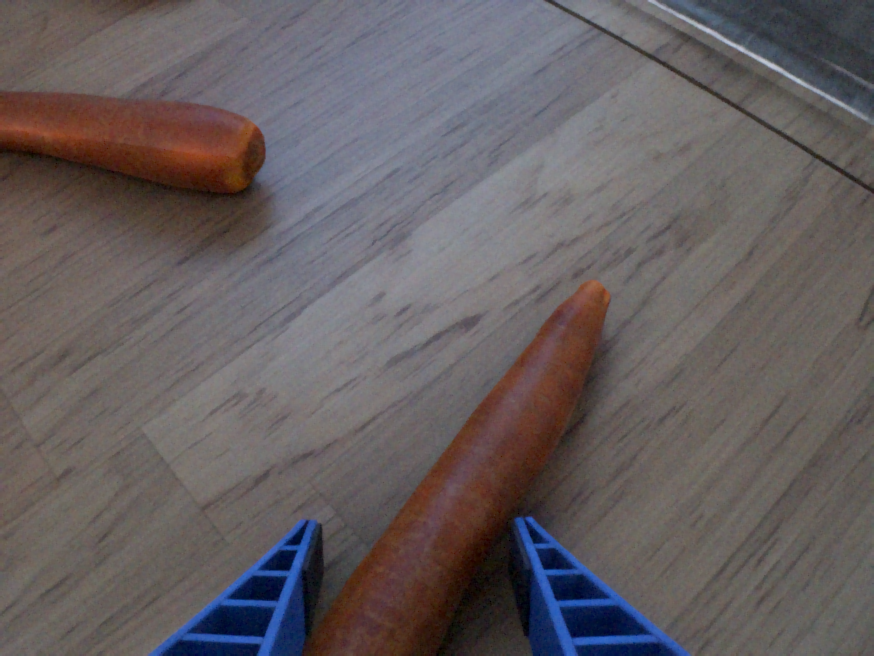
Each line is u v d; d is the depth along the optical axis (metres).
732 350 0.191
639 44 0.264
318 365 0.203
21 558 0.181
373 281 0.216
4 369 0.214
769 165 0.225
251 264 0.224
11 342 0.219
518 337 0.201
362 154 0.245
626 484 0.175
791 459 0.172
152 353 0.211
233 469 0.189
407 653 0.139
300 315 0.212
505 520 0.160
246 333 0.211
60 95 0.246
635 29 0.269
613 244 0.214
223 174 0.222
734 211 0.216
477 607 0.163
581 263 0.212
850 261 0.201
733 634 0.152
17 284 0.231
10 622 0.172
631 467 0.177
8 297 0.228
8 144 0.255
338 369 0.201
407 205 0.231
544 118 0.246
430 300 0.210
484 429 0.166
